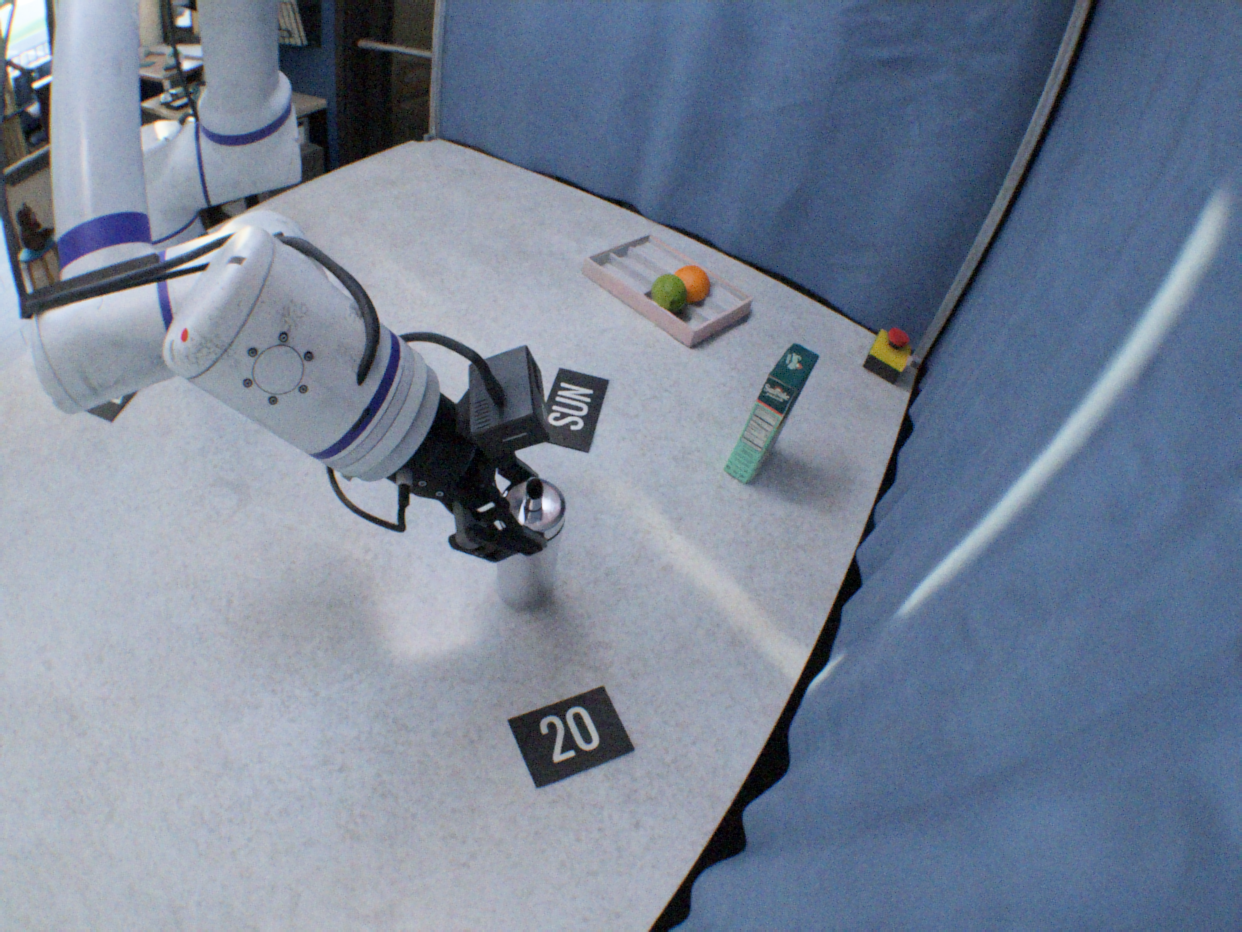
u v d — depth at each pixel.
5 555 0.510
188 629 0.531
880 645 0.462
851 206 0.996
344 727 0.507
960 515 0.455
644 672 0.597
